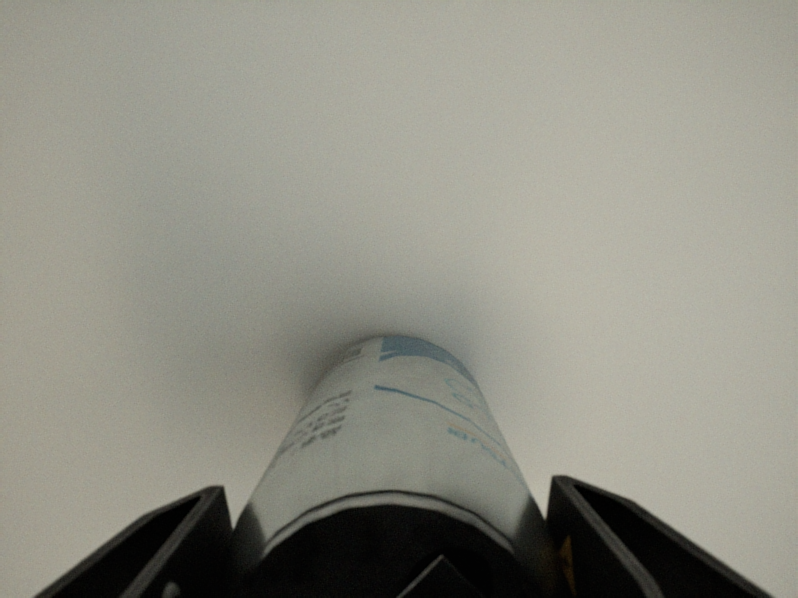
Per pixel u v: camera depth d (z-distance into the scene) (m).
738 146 0.198
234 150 0.200
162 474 0.215
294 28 0.194
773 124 0.197
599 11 0.193
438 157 0.199
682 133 0.197
